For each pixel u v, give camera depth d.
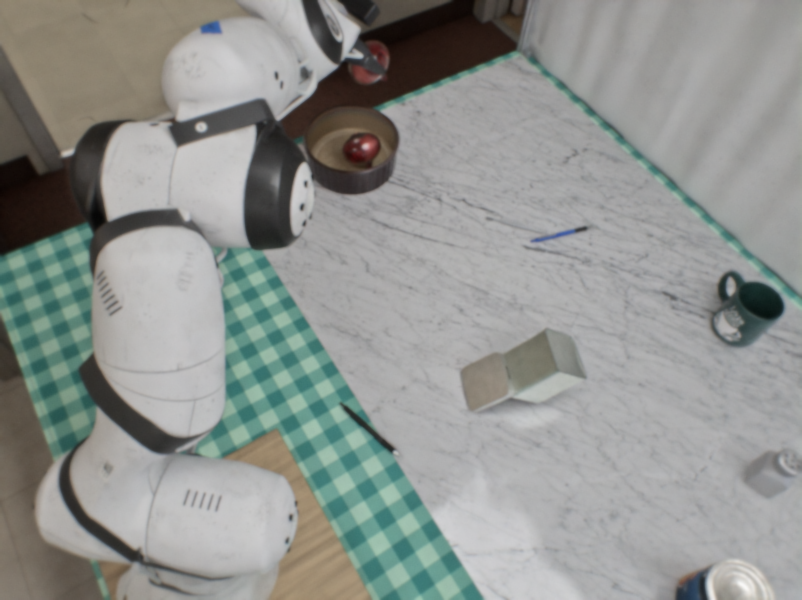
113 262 0.508
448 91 1.537
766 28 1.084
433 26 2.840
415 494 1.020
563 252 1.291
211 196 0.551
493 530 0.995
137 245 0.511
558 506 1.019
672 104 1.316
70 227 2.180
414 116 1.486
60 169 2.317
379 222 1.313
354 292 1.220
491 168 1.407
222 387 0.594
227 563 0.607
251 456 1.026
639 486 1.041
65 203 2.234
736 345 1.177
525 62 1.607
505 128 1.476
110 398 0.543
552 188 1.382
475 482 1.034
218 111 0.572
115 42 2.709
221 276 0.625
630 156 1.444
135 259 0.505
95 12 2.813
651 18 1.274
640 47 1.328
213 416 0.586
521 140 1.457
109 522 0.598
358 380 1.122
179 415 0.555
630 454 1.069
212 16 2.830
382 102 2.576
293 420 1.078
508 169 1.407
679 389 1.137
